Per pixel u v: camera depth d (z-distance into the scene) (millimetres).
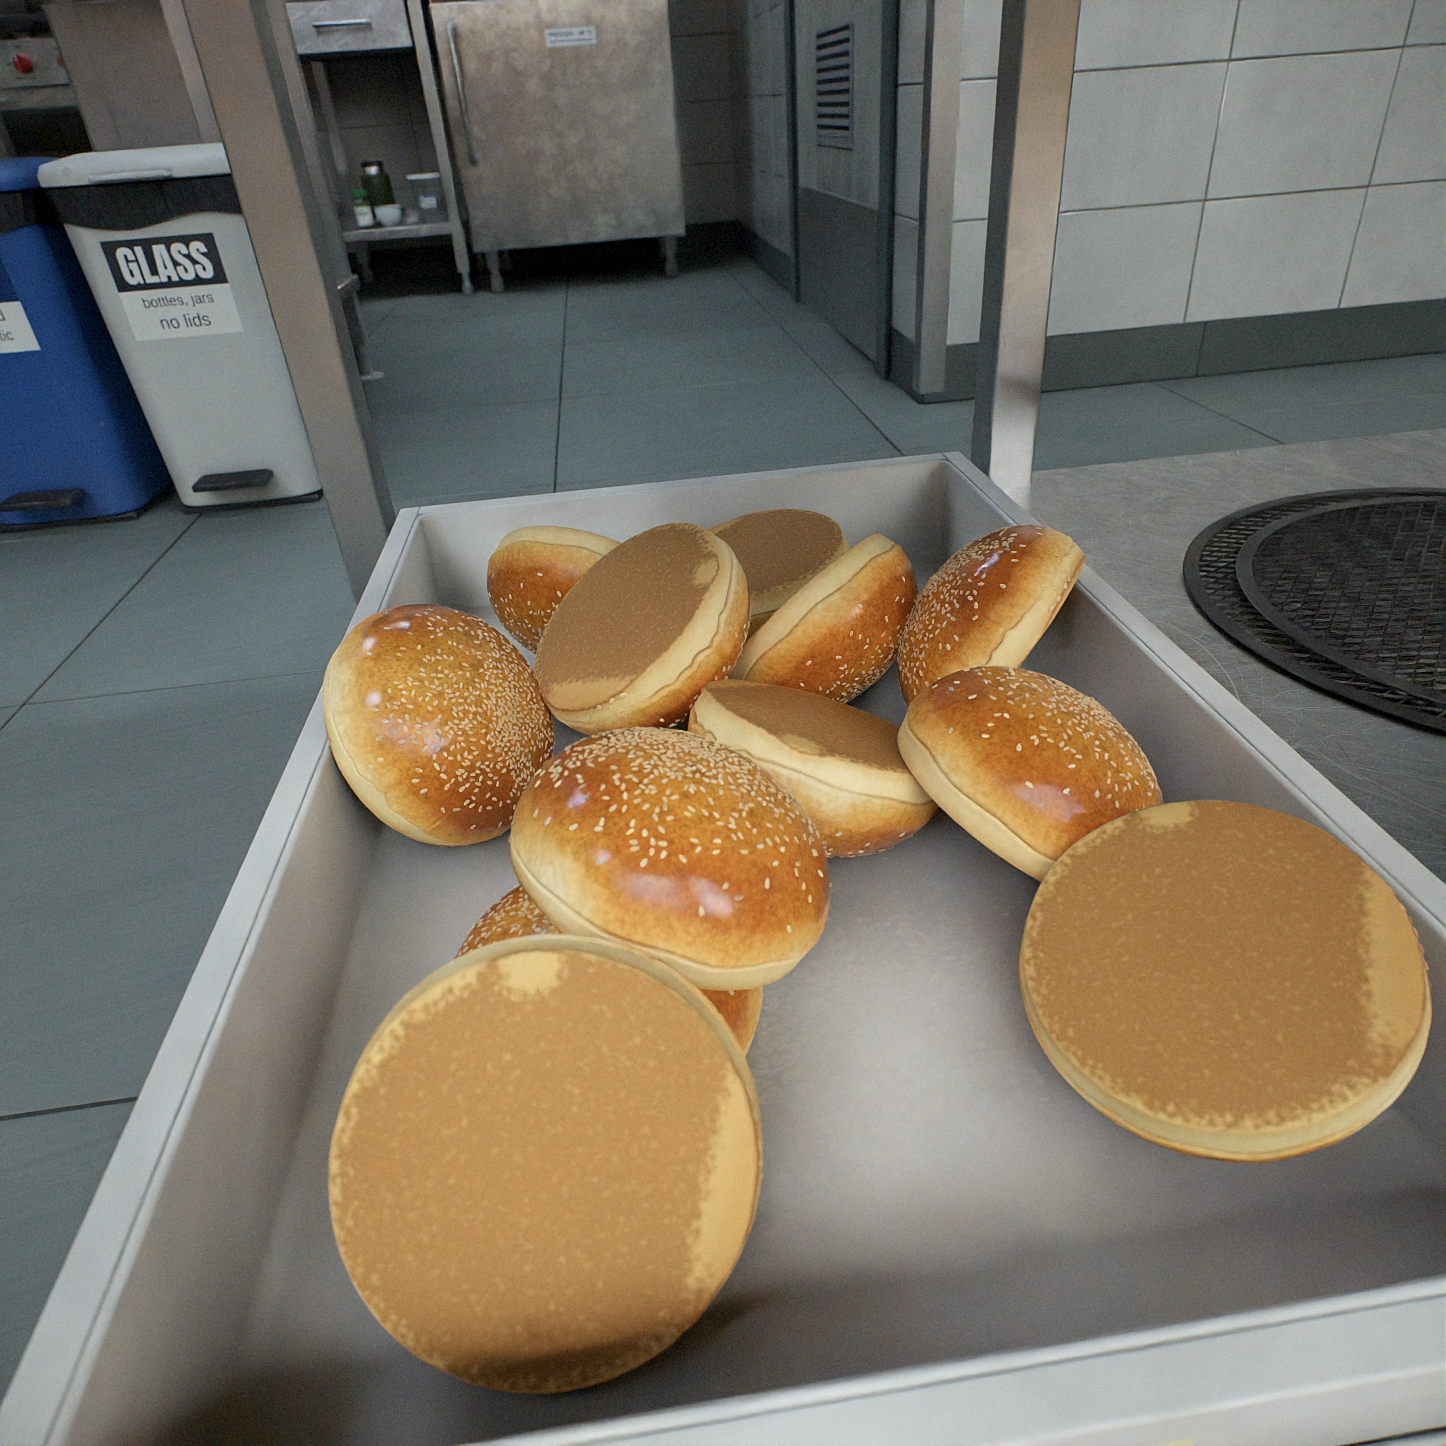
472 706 399
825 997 355
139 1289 220
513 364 2378
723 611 414
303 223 616
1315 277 1818
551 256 3887
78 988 703
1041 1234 278
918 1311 262
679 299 3016
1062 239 1728
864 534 670
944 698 371
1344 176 1732
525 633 521
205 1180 254
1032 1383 187
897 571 459
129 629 1219
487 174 3112
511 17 2912
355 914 399
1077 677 487
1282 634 546
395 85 3537
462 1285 238
